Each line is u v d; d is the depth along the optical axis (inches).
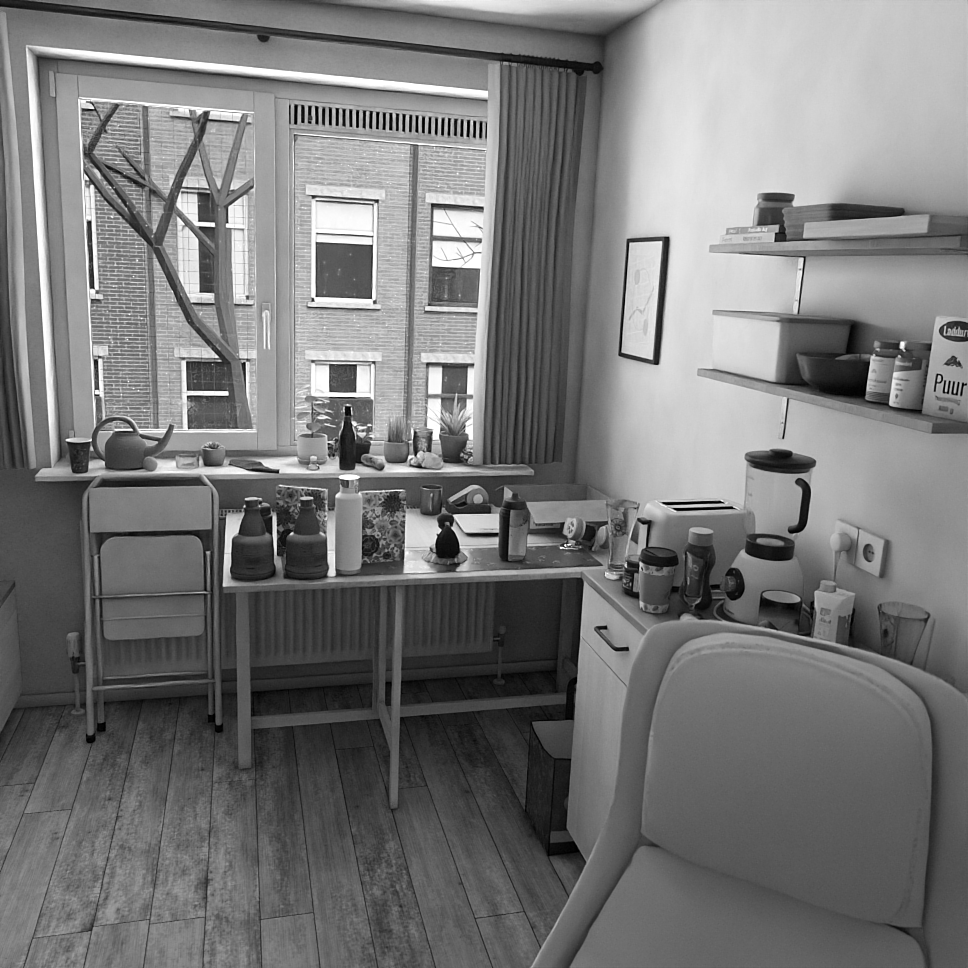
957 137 65.63
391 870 97.25
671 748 32.53
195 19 112.36
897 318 71.90
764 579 76.59
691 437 105.14
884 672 30.24
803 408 84.10
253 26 114.10
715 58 98.67
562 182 128.32
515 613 144.92
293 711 130.86
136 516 119.92
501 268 128.66
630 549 115.53
